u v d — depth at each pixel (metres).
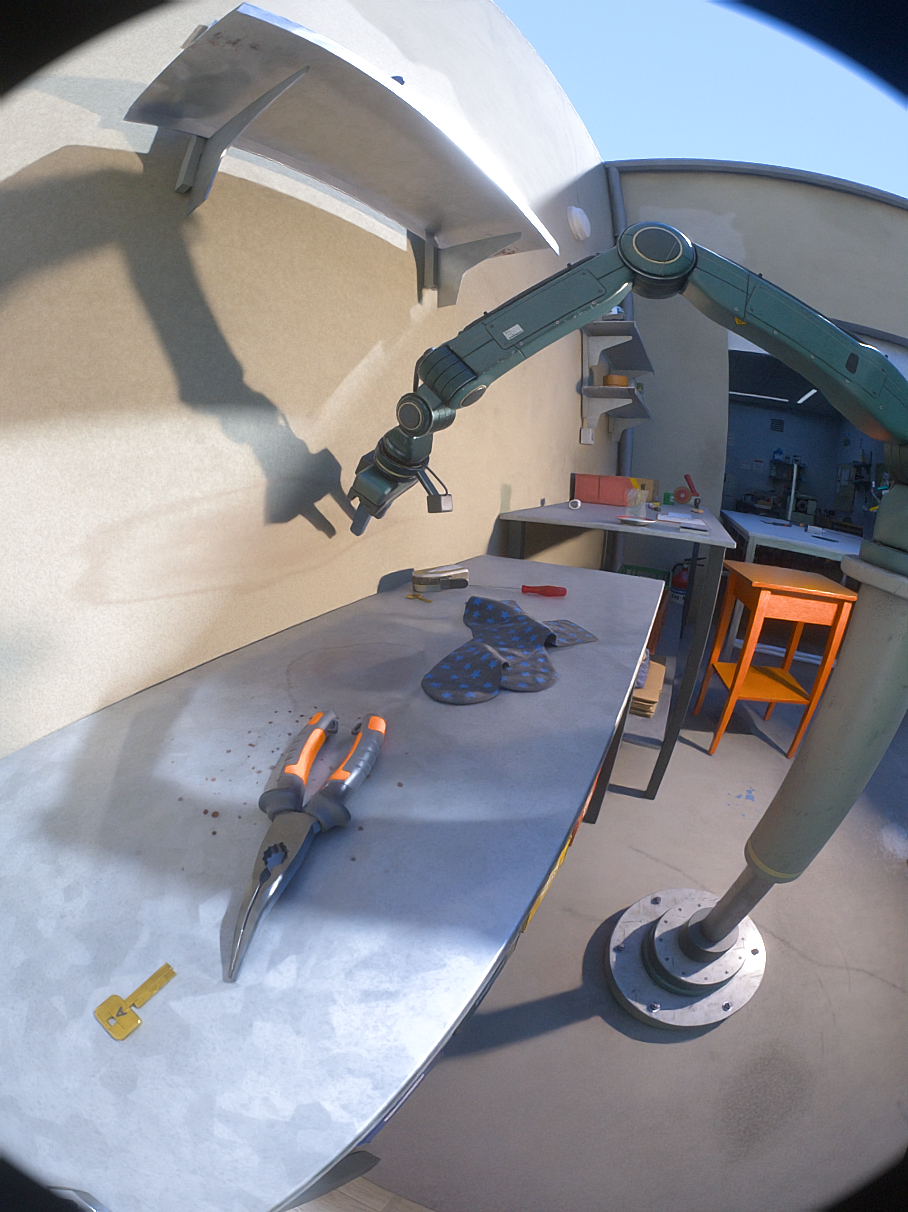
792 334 0.245
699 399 2.093
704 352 1.949
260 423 0.452
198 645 0.453
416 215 0.471
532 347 0.352
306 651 0.498
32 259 0.140
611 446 2.252
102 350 0.257
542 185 0.891
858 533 4.638
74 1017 0.081
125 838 0.206
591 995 0.603
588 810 1.082
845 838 0.843
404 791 0.279
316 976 0.146
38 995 0.081
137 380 0.303
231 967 0.138
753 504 4.168
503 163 0.677
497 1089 0.417
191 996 0.120
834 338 0.227
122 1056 0.074
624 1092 0.374
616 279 0.285
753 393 5.547
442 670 0.449
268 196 0.308
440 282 0.603
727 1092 0.304
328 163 0.301
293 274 0.402
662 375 2.148
